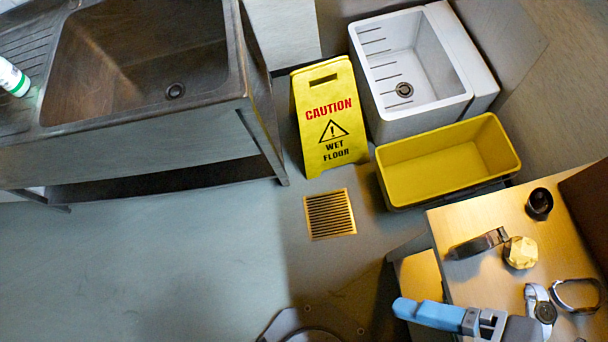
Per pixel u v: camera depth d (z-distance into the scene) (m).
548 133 0.868
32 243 1.721
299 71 1.107
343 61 1.070
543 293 0.371
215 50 1.372
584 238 0.410
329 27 1.544
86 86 1.259
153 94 1.349
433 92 1.459
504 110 1.108
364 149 1.362
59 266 1.594
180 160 1.091
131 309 1.370
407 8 1.464
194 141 0.975
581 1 0.656
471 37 1.257
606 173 0.357
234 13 0.940
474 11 1.187
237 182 1.379
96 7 1.221
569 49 0.729
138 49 1.416
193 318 1.278
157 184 1.488
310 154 1.357
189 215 1.559
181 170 1.491
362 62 1.363
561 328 0.361
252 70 1.671
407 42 1.582
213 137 0.961
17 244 1.745
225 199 1.551
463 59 1.208
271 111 1.513
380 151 1.234
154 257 1.488
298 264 1.284
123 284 1.450
